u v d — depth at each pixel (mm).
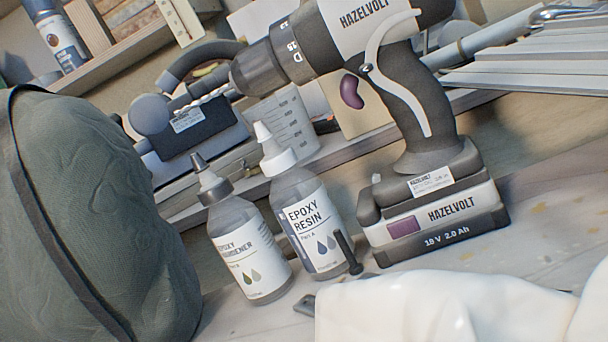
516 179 442
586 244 313
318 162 682
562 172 413
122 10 1022
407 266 396
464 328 171
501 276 197
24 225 360
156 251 432
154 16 1014
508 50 424
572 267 300
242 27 924
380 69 372
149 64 1290
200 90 761
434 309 186
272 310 440
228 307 493
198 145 821
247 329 430
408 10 342
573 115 623
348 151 667
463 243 387
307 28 360
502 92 601
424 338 184
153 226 430
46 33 1072
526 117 635
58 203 359
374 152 692
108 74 1239
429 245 395
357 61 370
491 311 186
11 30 1323
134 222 394
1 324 409
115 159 394
